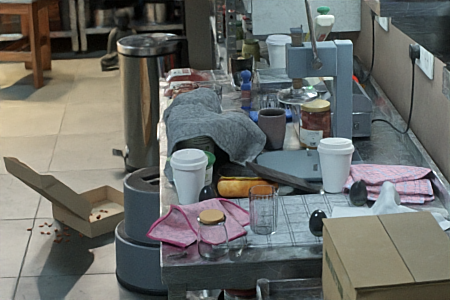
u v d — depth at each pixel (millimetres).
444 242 1856
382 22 3186
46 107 6265
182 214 2327
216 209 2210
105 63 7005
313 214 2276
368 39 3481
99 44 7759
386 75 3218
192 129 2616
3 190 4977
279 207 2459
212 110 2876
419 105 2797
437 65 2575
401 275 1738
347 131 2668
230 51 3950
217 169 2724
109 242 4375
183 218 2315
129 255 3897
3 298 3901
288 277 2238
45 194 4356
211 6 5452
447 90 2040
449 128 2493
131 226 3911
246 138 2754
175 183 2592
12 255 4270
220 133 2663
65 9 7356
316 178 2616
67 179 5096
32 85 6747
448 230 2307
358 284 1714
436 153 2635
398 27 2090
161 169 2737
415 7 2049
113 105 6254
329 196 2513
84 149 5511
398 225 1935
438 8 2053
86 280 4038
